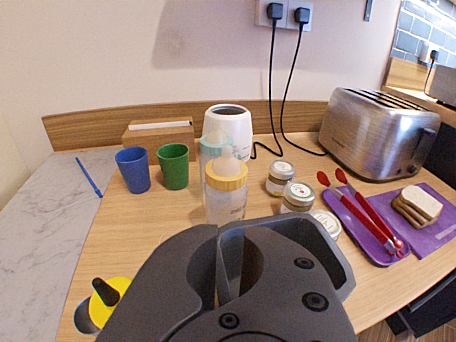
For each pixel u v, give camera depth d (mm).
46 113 488
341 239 318
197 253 82
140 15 431
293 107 653
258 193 420
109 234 308
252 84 600
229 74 569
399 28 576
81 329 152
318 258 203
